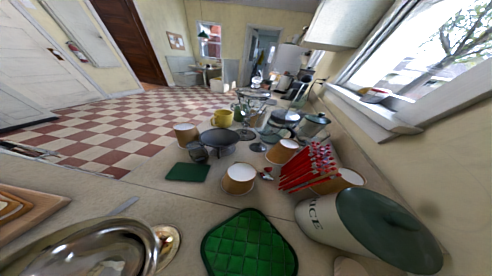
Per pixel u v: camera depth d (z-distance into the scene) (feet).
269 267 0.629
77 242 0.378
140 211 0.793
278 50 9.309
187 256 0.648
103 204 0.800
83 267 0.400
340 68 2.694
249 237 0.723
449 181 0.690
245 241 0.705
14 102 4.216
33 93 5.239
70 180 0.903
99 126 5.313
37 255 0.329
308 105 3.316
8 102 4.120
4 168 0.919
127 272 0.420
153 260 0.333
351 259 0.685
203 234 0.733
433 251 0.441
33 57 4.932
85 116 5.818
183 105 8.299
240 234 0.730
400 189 0.880
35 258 0.327
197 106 8.444
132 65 10.423
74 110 6.141
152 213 0.791
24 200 0.711
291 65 9.951
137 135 5.116
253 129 1.862
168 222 0.762
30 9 4.515
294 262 0.661
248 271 0.608
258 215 0.832
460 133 0.722
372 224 0.483
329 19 2.060
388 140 1.098
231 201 0.916
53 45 5.224
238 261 0.634
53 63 5.423
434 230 0.672
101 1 7.246
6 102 4.089
